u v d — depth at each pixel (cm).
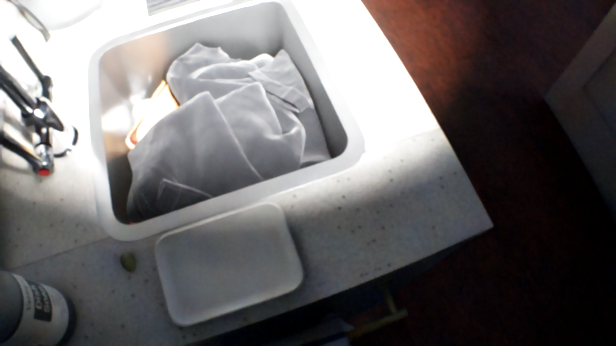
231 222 40.7
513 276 126.1
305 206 42.2
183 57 59.5
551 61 171.0
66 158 44.9
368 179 43.6
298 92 56.3
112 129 50.9
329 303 45.8
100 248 40.0
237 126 51.5
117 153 50.3
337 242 40.5
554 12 188.3
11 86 33.8
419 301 123.4
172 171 47.4
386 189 43.1
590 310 119.2
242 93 54.7
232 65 60.0
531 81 164.7
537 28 181.3
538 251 129.8
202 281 38.3
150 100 61.5
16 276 29.4
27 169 44.2
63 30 55.2
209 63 63.2
